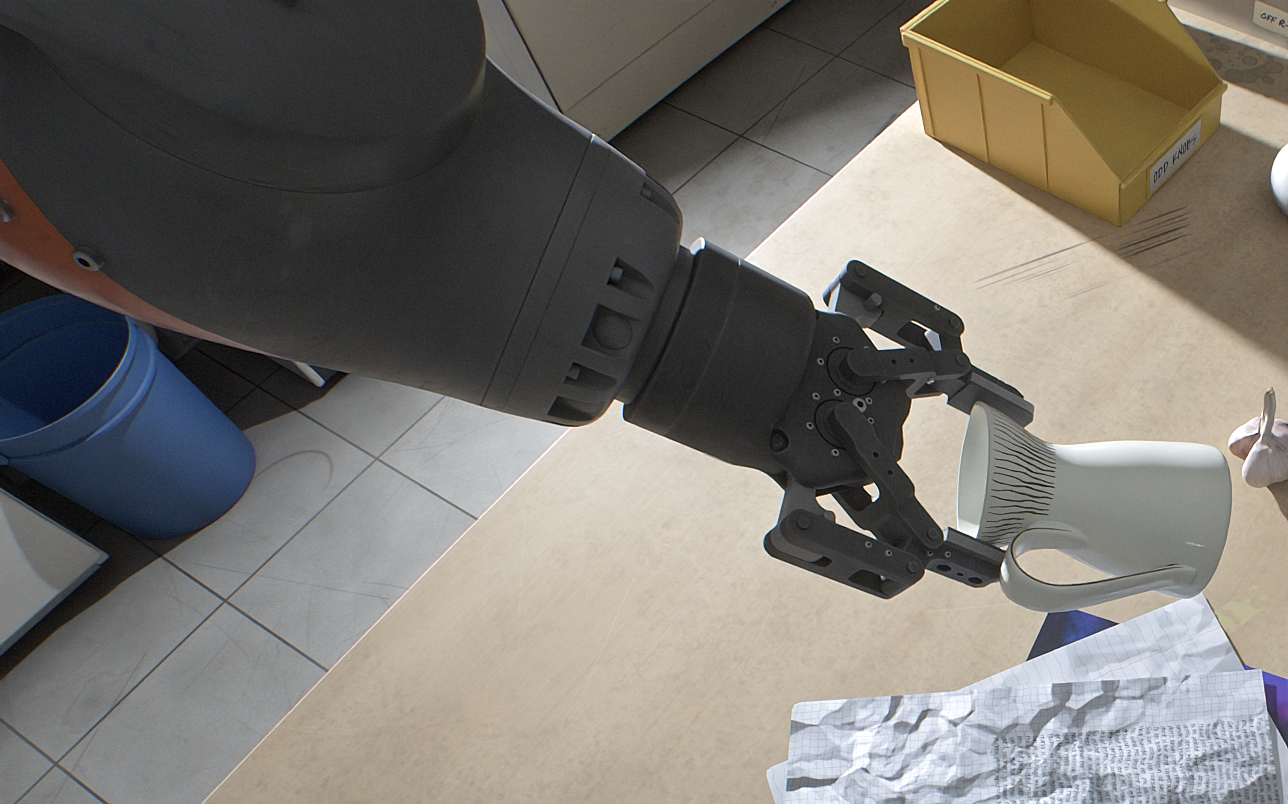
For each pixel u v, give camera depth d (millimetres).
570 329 317
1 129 225
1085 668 691
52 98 221
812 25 2294
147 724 1454
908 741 658
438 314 296
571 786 626
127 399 1407
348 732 627
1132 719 677
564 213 307
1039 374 800
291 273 266
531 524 704
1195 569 474
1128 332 826
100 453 1409
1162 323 834
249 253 256
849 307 431
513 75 1774
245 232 251
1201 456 475
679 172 2049
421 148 262
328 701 634
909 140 907
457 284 293
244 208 246
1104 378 803
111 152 228
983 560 446
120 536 1585
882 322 452
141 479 1478
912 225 860
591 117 1979
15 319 1419
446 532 1642
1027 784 652
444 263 288
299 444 1692
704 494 727
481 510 1666
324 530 1624
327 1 234
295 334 284
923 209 870
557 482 721
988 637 697
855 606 698
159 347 1750
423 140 260
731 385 361
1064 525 458
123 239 244
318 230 261
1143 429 784
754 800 633
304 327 282
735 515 721
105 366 1538
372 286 281
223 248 252
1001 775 652
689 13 2062
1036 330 819
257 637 1531
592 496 718
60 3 201
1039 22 955
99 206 237
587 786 627
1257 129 952
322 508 1641
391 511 1650
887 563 405
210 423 1563
